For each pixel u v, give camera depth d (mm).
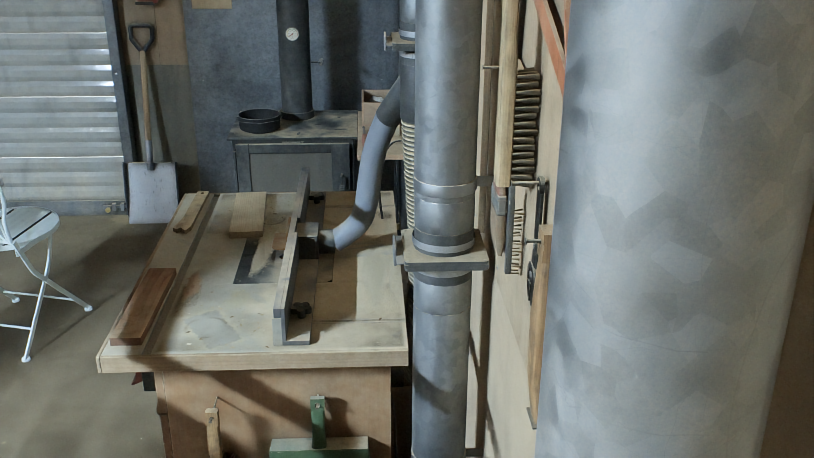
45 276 3406
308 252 2090
